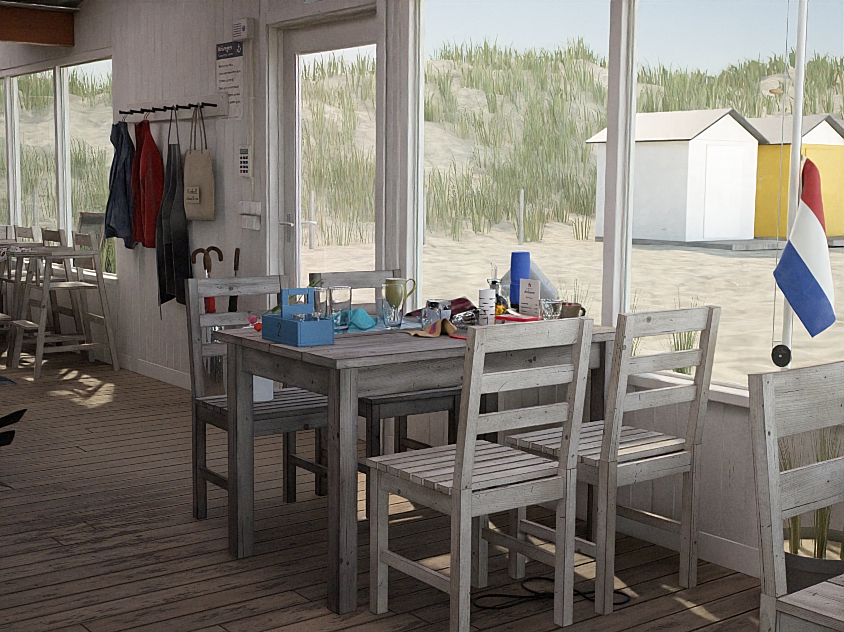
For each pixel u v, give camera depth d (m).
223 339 3.781
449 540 4.094
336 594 3.381
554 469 3.279
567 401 3.232
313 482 4.857
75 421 6.017
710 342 3.513
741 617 3.398
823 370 2.397
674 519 4.002
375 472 3.341
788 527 3.372
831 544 3.314
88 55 7.882
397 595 3.549
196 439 4.281
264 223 6.057
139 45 7.194
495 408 4.494
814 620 2.193
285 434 4.514
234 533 3.875
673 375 4.027
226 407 4.093
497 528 4.241
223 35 6.333
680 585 3.652
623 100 4.115
